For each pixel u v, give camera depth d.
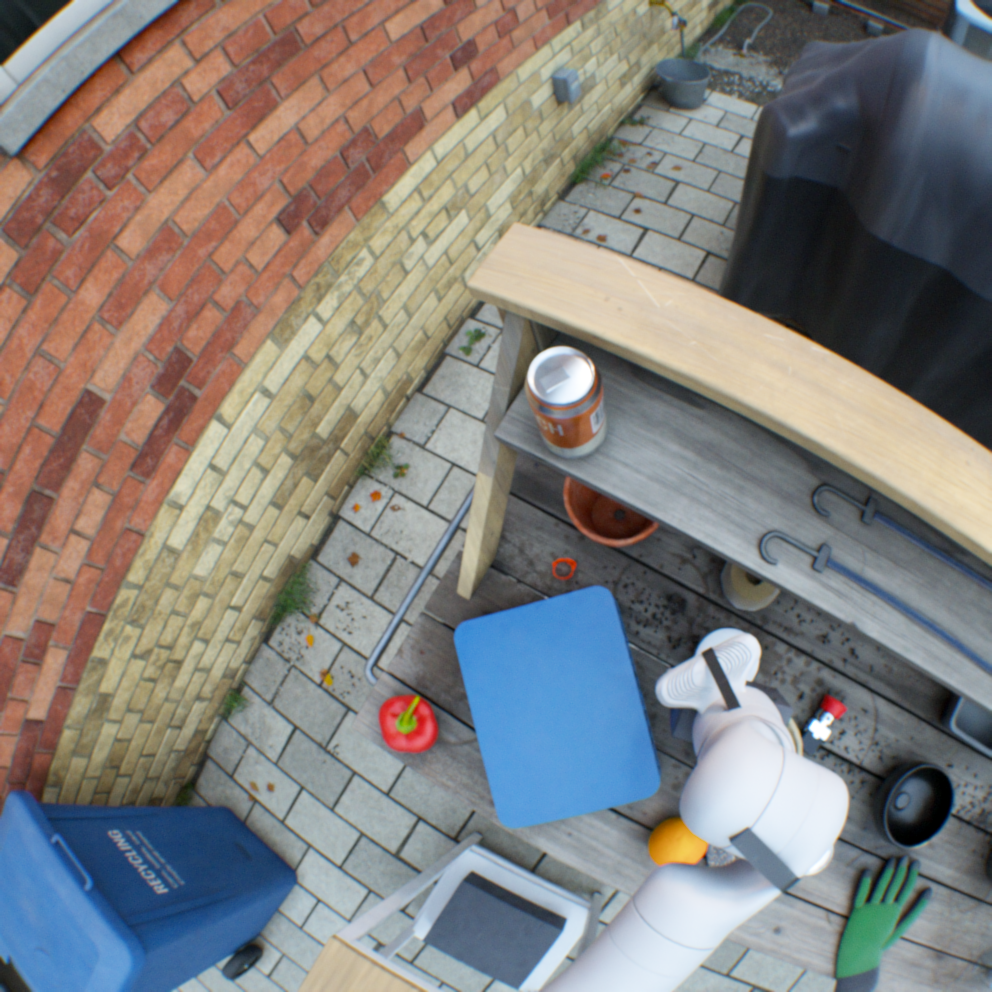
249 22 0.744
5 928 0.826
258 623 1.844
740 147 2.084
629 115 2.243
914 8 2.176
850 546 0.541
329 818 1.706
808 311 1.599
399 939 1.334
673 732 0.502
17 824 0.892
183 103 0.760
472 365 2.015
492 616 0.734
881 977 0.570
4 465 0.816
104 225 0.783
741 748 0.304
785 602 0.775
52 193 0.647
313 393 1.582
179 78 0.719
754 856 0.277
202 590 1.536
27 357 0.773
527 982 1.323
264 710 1.839
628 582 0.827
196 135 0.834
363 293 1.549
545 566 0.855
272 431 1.510
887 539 0.534
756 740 0.309
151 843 1.238
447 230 1.702
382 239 1.484
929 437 0.435
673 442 0.605
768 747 0.304
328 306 1.456
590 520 0.838
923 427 0.438
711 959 1.363
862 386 0.459
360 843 1.666
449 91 1.325
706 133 2.135
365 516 1.941
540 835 0.757
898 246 1.051
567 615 0.717
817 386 0.468
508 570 0.864
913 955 0.567
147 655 1.419
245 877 1.423
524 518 0.879
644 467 0.605
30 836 0.882
